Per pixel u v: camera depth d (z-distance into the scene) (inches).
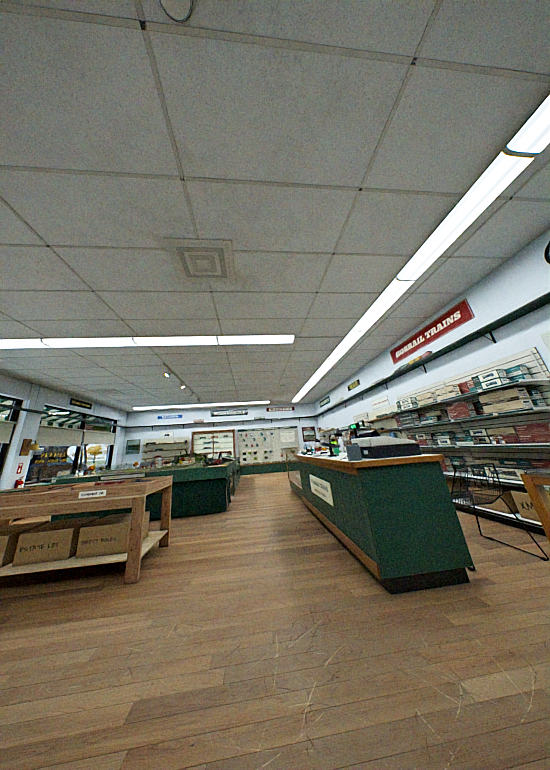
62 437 248.60
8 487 186.36
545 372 90.61
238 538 100.15
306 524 111.64
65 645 48.42
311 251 89.66
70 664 43.79
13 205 66.47
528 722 30.25
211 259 88.98
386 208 75.06
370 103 51.41
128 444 359.09
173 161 59.10
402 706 33.05
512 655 39.37
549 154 63.43
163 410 382.99
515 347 100.64
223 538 101.39
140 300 110.70
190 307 118.73
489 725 30.21
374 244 88.53
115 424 326.02
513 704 32.34
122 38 41.27
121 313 119.59
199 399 323.68
